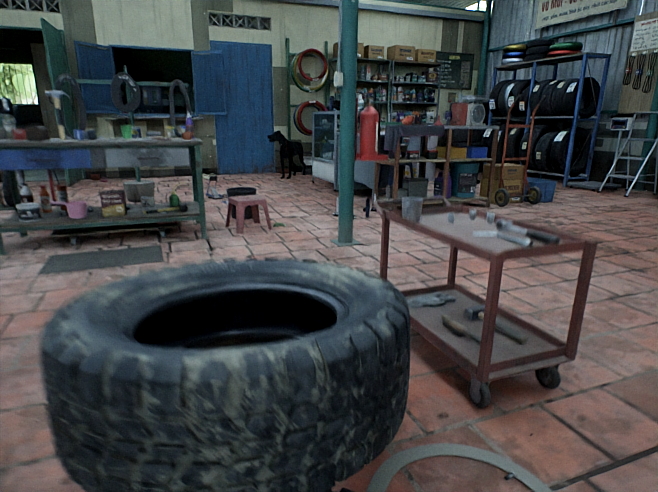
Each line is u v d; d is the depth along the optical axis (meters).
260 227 3.734
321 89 7.614
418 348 1.745
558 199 5.227
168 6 6.473
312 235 3.478
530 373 1.576
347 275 1.280
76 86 4.384
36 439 1.232
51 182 4.585
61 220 3.033
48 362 0.807
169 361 0.719
